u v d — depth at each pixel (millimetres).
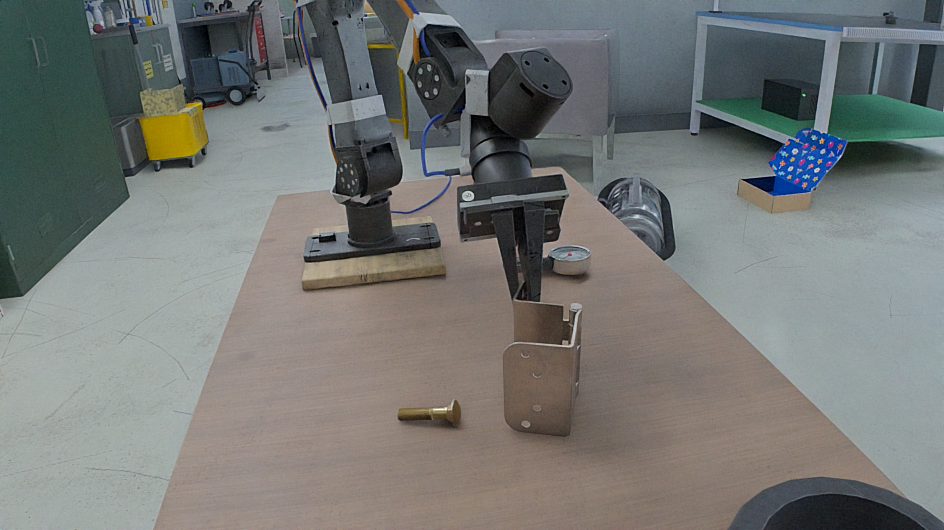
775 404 511
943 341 1591
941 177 2971
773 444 466
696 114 3812
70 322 1949
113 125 3647
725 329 627
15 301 2116
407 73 625
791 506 293
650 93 3908
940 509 1063
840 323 1721
